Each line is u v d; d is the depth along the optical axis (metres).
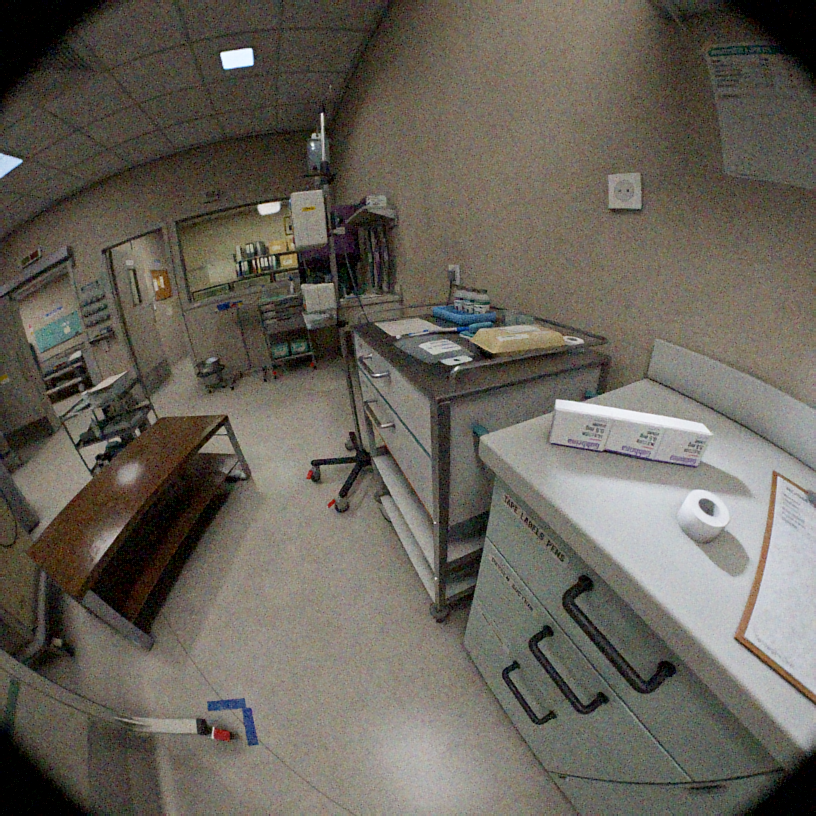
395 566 1.133
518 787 0.359
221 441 2.031
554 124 0.478
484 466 0.564
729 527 0.186
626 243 0.477
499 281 0.918
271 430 2.146
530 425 0.388
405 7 0.586
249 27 0.590
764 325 0.266
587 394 0.583
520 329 0.579
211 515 1.361
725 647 0.098
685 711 0.109
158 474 0.998
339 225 1.930
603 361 0.570
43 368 3.477
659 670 0.143
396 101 1.065
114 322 2.371
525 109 0.521
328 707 0.620
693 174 0.275
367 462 1.575
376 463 1.148
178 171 1.976
